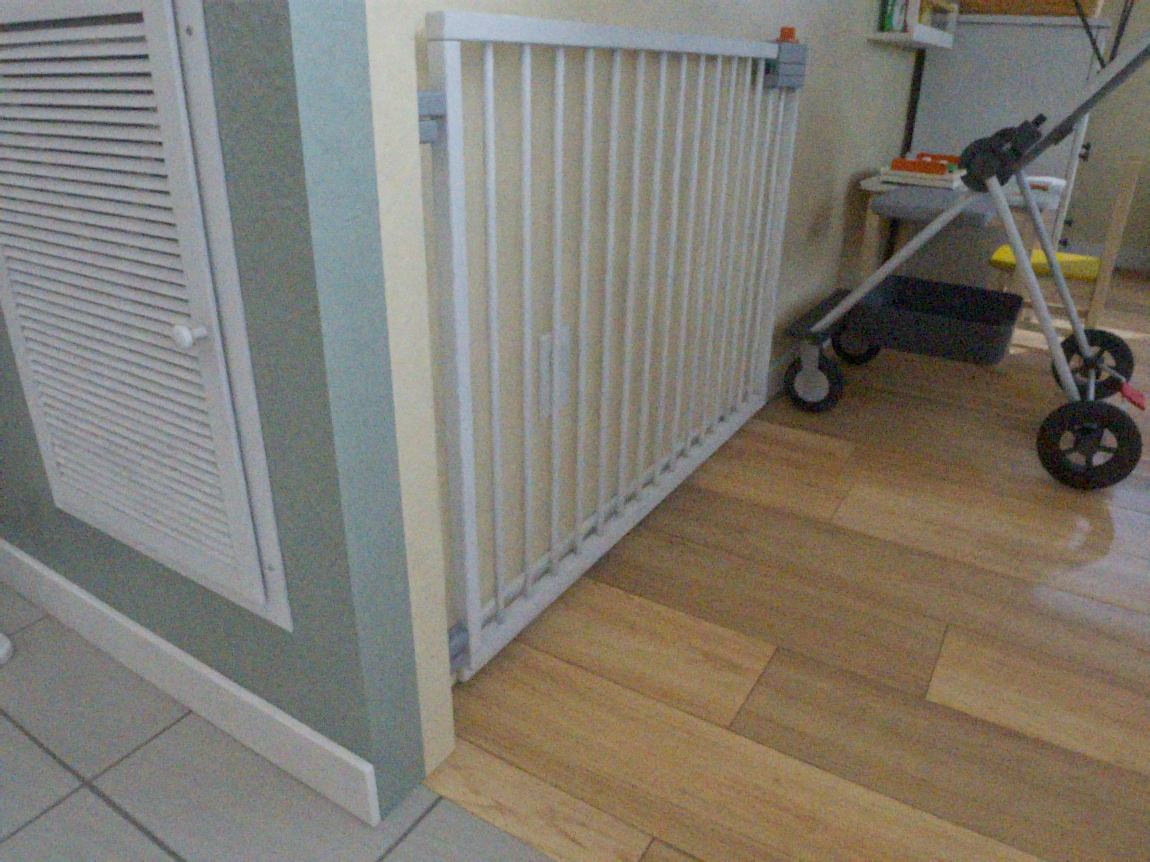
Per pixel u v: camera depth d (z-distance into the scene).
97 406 0.826
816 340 1.759
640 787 0.879
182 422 0.741
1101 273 2.025
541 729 0.955
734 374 1.680
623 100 1.044
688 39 1.058
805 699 1.006
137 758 0.894
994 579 1.249
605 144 1.032
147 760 0.892
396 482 0.727
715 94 1.192
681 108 1.102
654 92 1.110
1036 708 0.991
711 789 0.877
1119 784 0.880
